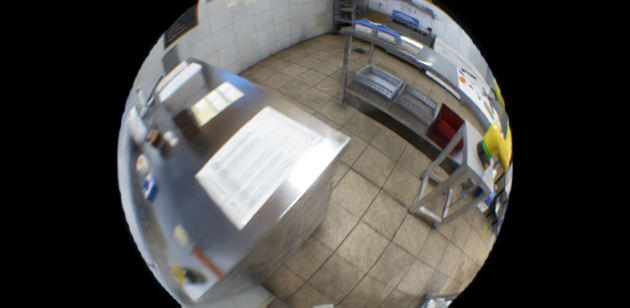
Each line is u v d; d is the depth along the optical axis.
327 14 2.574
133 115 0.358
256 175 0.421
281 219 0.383
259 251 0.412
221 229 0.352
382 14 2.063
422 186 1.199
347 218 1.243
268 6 1.627
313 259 1.097
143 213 0.315
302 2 1.951
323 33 2.951
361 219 1.236
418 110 1.461
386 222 1.213
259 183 0.411
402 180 1.380
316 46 2.589
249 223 0.364
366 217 1.241
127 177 0.309
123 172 0.264
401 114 1.430
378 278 0.994
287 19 2.092
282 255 0.736
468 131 0.683
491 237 0.841
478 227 1.034
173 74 0.613
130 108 0.477
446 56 1.627
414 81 2.141
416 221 1.196
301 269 1.058
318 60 2.304
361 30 1.044
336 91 1.920
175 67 0.678
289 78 2.066
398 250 1.093
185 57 1.274
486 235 0.920
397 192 1.329
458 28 0.981
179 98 0.562
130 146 0.392
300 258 1.100
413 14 1.775
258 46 2.129
